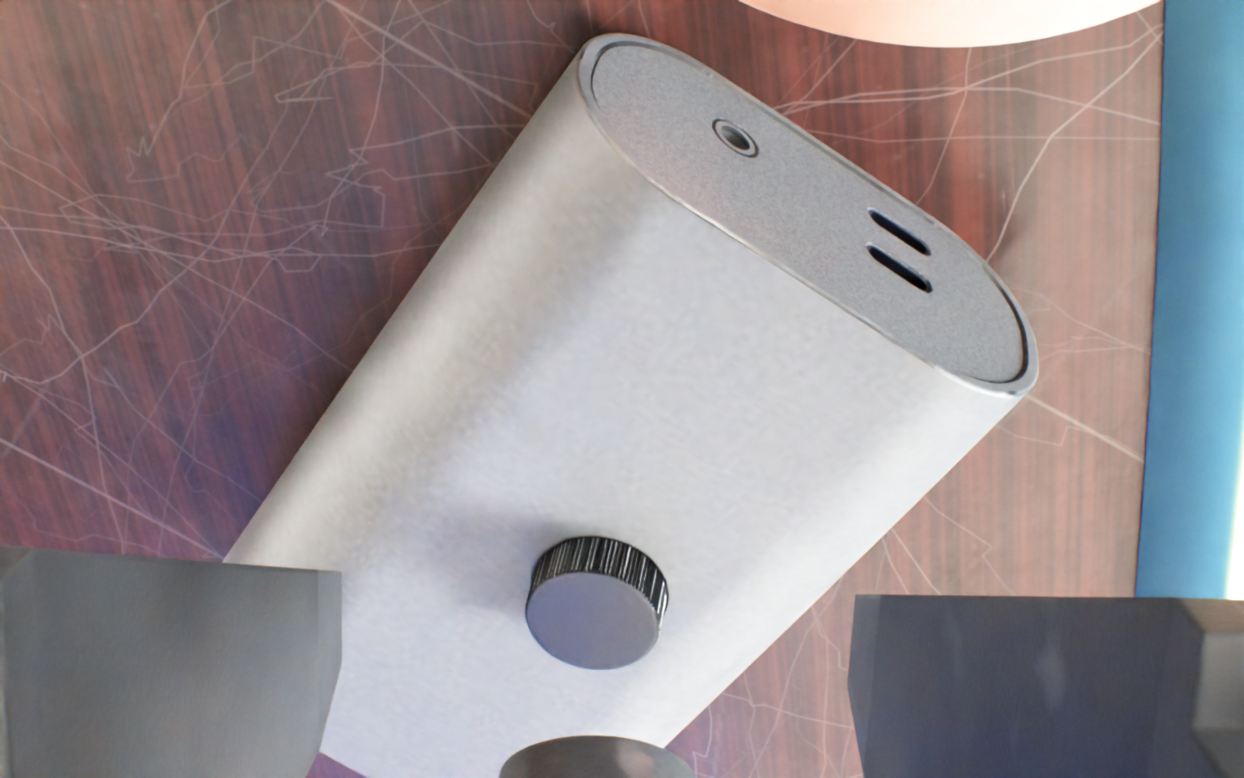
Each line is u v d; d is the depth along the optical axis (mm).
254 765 147
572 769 80
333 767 290
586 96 186
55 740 108
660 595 210
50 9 217
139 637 121
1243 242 211
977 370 195
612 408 199
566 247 189
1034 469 236
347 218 229
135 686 121
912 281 204
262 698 149
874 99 209
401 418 207
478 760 235
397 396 208
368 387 213
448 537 213
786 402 195
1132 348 223
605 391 197
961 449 201
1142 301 219
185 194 230
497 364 198
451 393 202
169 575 126
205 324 241
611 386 197
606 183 184
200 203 230
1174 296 217
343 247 231
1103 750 114
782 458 199
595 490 206
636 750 83
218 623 137
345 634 225
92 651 113
